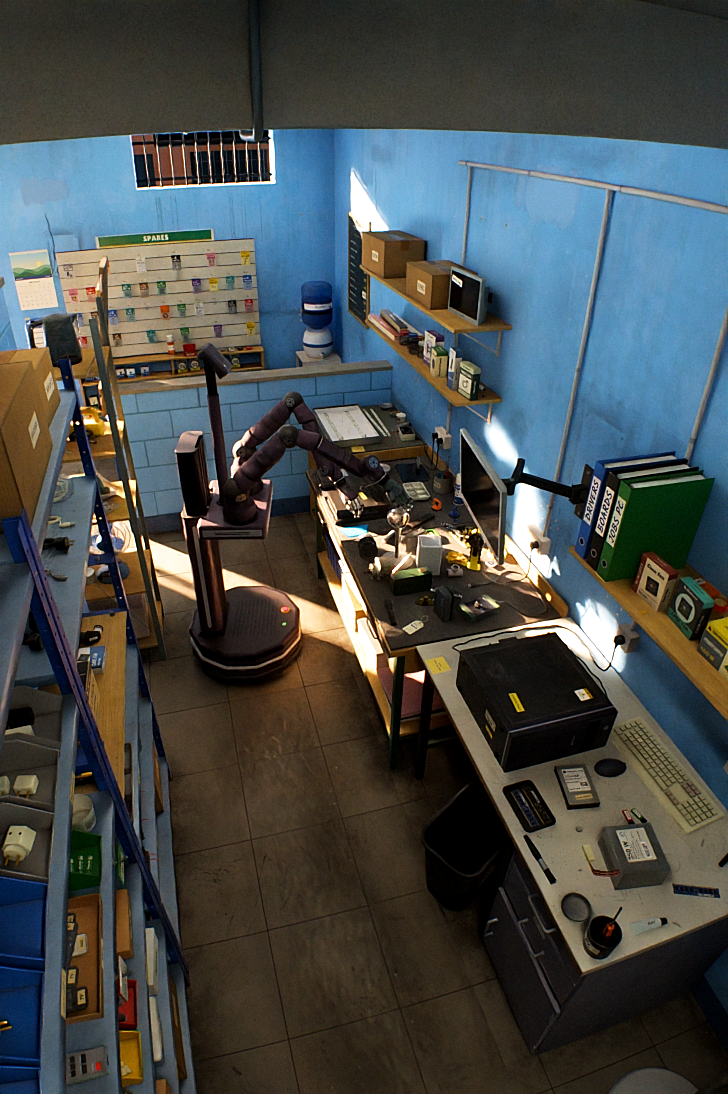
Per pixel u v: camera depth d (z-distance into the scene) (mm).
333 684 3444
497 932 2134
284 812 2807
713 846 1791
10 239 4757
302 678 3479
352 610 3461
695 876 1717
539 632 2584
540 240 2474
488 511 2277
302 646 3687
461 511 3404
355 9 1071
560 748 2033
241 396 4292
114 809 1533
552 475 2665
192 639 3480
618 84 1252
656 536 1832
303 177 5093
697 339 1783
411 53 1134
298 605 3992
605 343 2197
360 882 2540
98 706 1956
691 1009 2085
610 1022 2015
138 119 1084
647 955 1639
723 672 1555
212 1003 2144
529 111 1244
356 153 4508
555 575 2757
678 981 1956
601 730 2044
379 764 3021
